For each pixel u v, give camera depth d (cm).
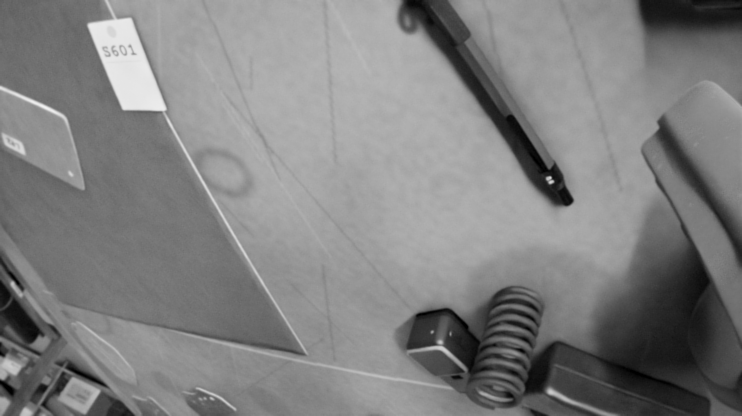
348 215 31.0
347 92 25.5
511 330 28.0
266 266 37.3
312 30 23.9
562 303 29.5
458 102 23.8
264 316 41.7
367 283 34.5
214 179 33.2
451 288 31.9
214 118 29.8
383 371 41.0
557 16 19.6
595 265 26.9
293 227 33.4
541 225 26.5
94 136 34.9
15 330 193.4
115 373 67.4
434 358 32.5
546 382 29.5
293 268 36.3
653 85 19.8
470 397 27.6
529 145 22.8
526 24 20.3
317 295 37.3
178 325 49.1
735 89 18.3
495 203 26.7
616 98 20.8
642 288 26.7
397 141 26.4
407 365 39.3
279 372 47.8
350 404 47.0
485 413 40.2
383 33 22.8
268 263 37.0
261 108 28.1
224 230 36.1
